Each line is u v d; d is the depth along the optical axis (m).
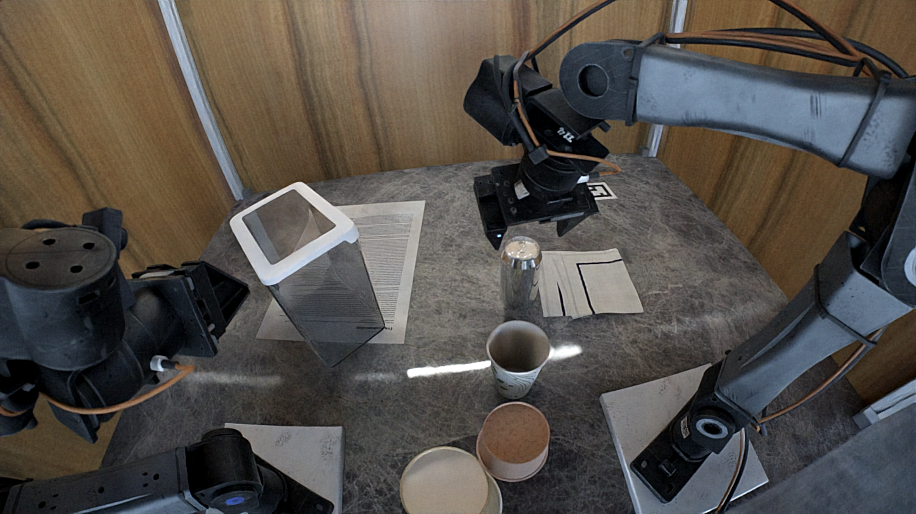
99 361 0.122
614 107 0.213
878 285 0.125
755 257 0.632
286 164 0.914
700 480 0.322
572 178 0.291
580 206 0.367
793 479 0.748
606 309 0.557
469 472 0.270
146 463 0.214
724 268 0.618
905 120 0.085
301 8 0.634
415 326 0.566
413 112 0.869
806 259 0.485
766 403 0.226
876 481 0.638
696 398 0.302
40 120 0.290
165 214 0.611
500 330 0.434
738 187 0.663
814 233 0.460
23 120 0.263
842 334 0.153
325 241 0.390
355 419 0.443
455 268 0.665
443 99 0.854
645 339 0.515
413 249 0.713
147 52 0.506
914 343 0.269
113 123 0.442
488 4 0.693
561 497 0.350
